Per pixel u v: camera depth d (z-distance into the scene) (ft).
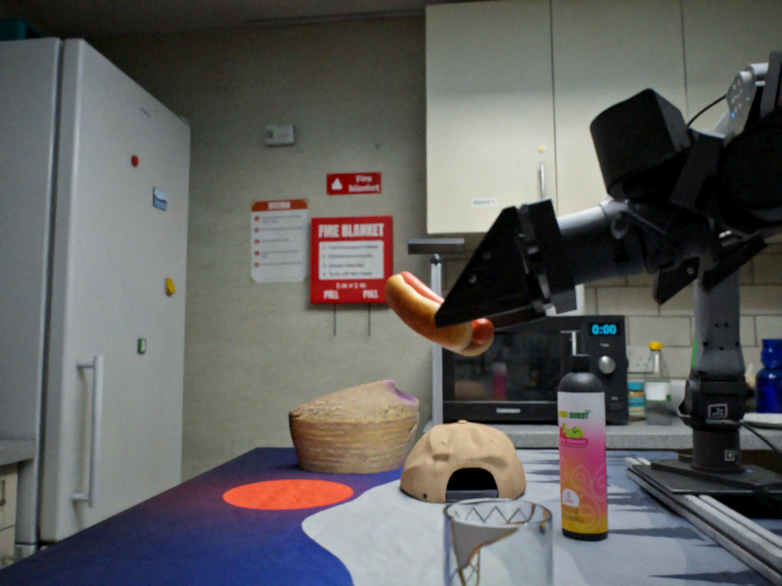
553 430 4.973
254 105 7.515
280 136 7.319
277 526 2.509
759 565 1.931
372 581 1.905
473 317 1.529
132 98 5.502
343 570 2.002
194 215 7.472
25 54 4.813
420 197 7.175
